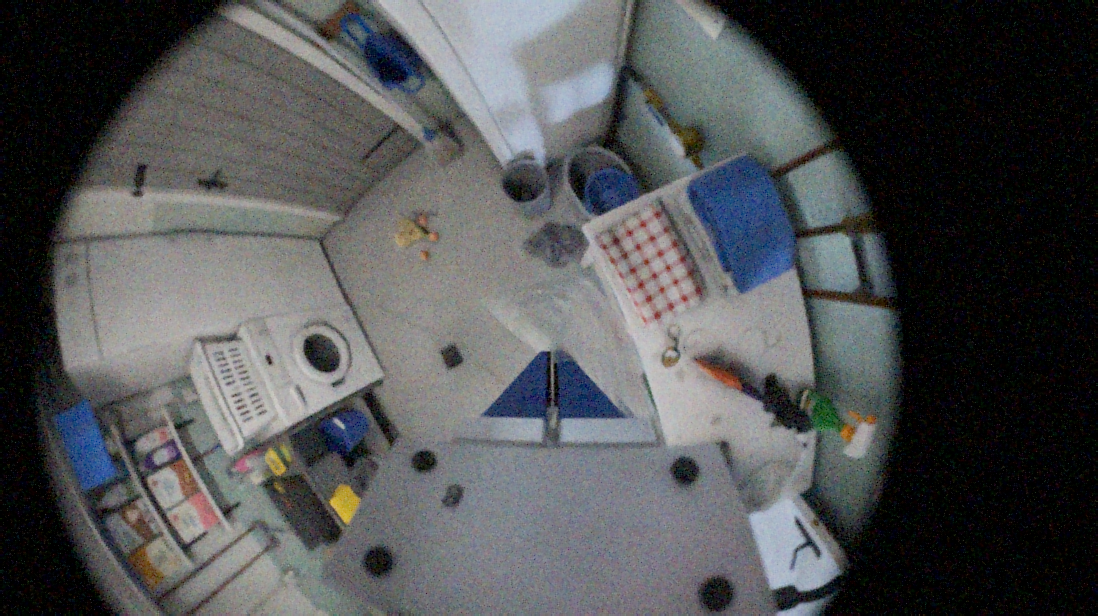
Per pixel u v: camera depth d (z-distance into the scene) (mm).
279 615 1008
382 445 1808
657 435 1007
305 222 1512
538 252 1312
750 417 435
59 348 475
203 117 487
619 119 773
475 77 477
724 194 281
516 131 780
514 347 1518
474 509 50
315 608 1204
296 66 534
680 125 514
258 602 961
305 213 1403
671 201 400
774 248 271
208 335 987
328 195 1390
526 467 57
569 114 750
